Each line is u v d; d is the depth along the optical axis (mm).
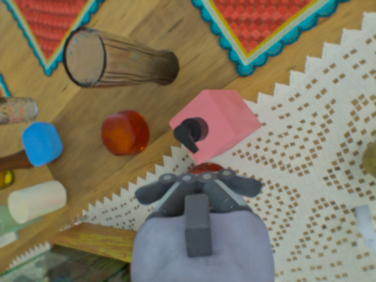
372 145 397
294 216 504
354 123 441
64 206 793
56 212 813
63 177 775
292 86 473
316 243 497
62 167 770
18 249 933
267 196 522
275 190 516
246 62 497
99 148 697
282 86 480
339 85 442
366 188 447
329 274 493
